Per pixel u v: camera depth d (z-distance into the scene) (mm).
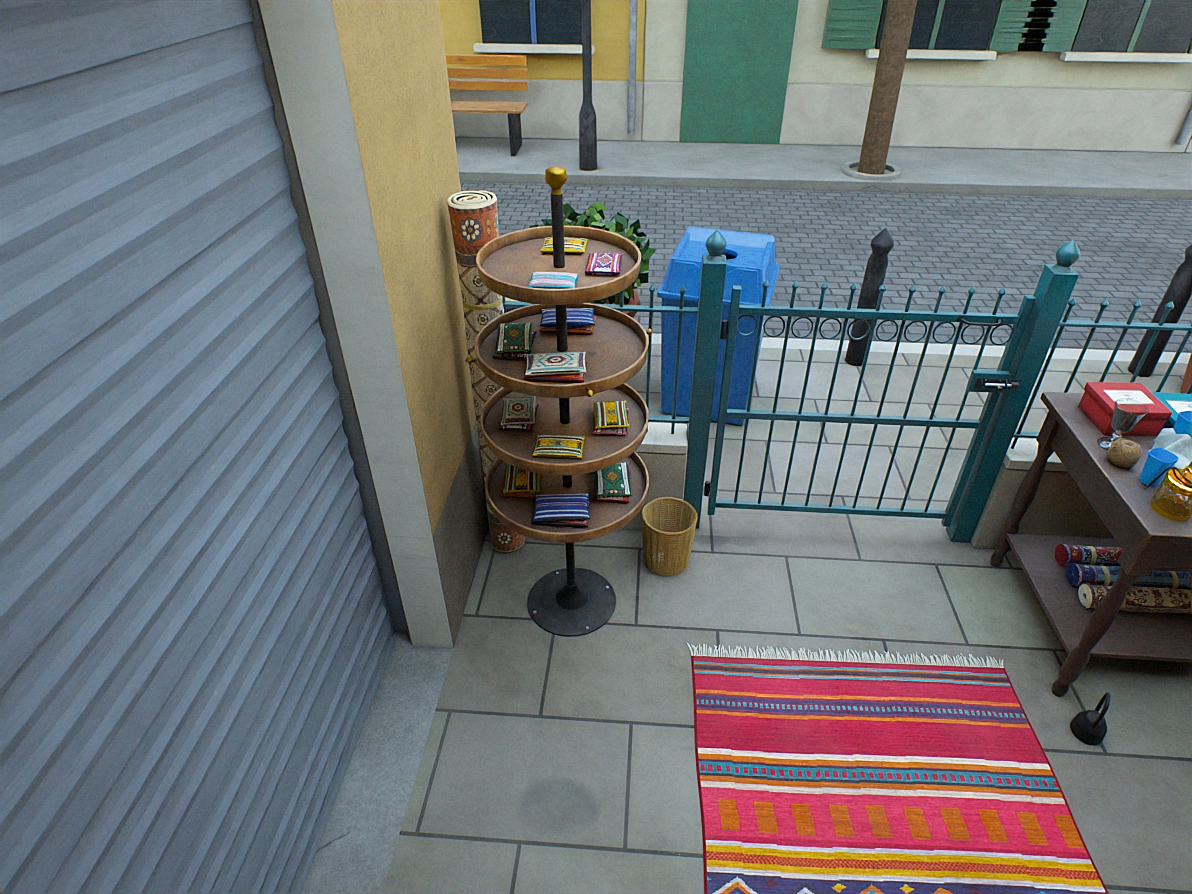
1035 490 2719
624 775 2256
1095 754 2315
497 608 2786
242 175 1481
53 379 1050
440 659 2599
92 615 1156
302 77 1541
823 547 3053
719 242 2404
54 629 1080
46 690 1067
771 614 2766
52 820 1089
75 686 1128
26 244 981
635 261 2041
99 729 1181
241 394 1535
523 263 2028
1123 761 2297
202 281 1384
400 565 2403
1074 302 2457
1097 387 2409
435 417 2290
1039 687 2512
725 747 2326
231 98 1437
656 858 2061
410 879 2015
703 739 2348
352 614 2234
